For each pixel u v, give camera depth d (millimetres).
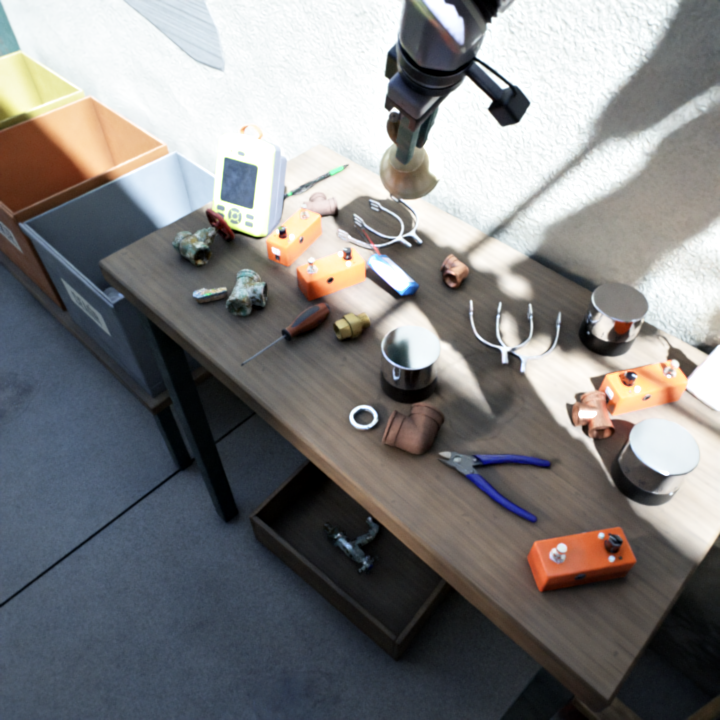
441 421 714
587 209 843
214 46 1238
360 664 1337
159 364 1104
